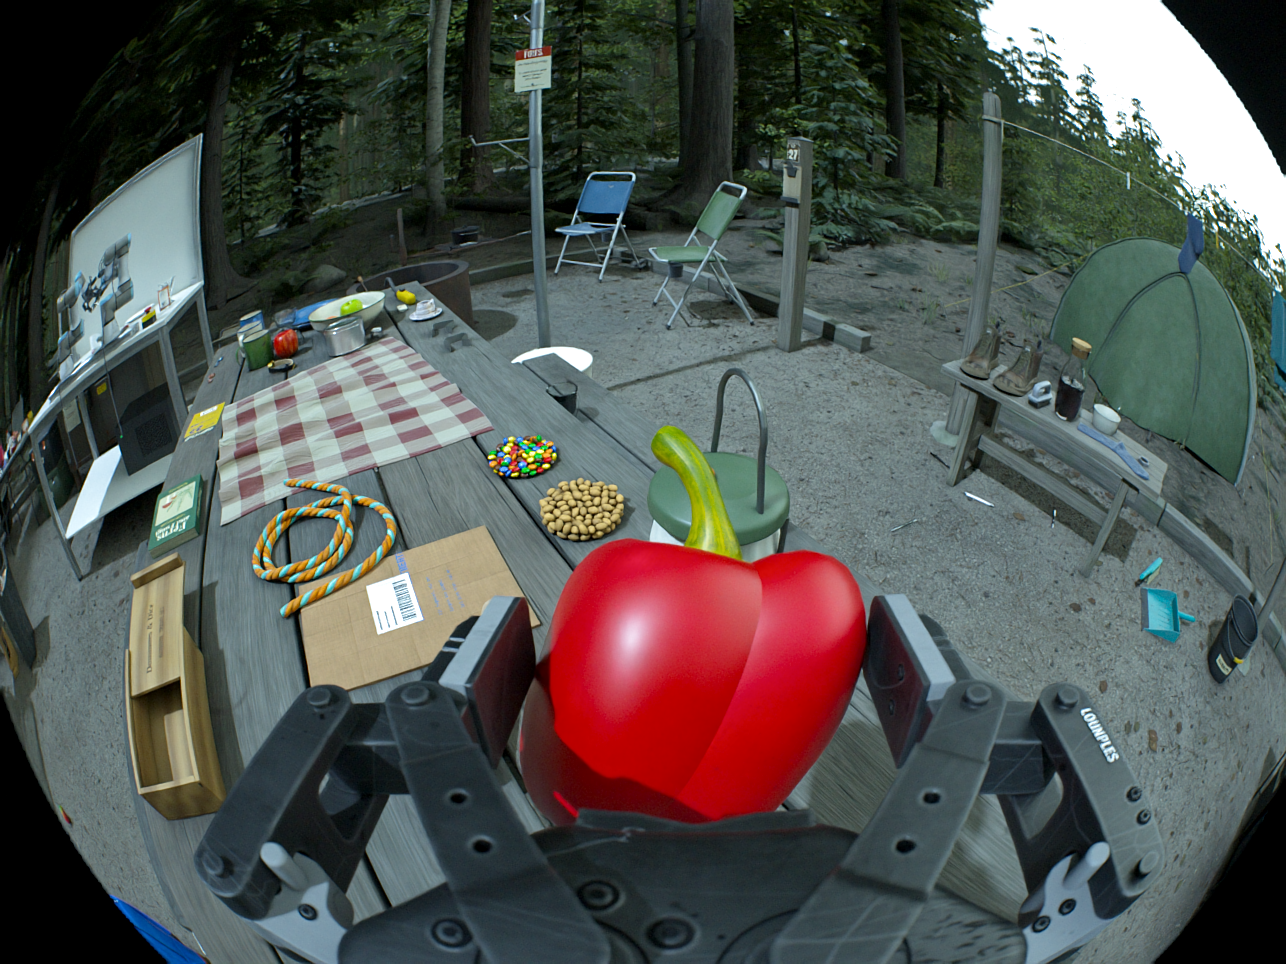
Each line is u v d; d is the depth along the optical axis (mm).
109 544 1552
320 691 80
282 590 526
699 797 103
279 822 51
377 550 571
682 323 3477
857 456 2196
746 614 110
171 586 440
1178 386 2271
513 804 358
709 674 104
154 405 1650
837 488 2013
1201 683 978
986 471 2113
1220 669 921
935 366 3037
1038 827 63
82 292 1008
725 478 407
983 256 1870
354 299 1290
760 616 111
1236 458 1867
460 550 593
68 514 1680
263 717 382
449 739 76
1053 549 1683
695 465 142
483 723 95
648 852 58
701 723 103
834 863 53
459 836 52
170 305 1597
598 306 3777
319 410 896
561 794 105
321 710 77
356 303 1277
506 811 57
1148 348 2513
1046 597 1491
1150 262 2581
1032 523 1814
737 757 104
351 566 568
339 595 524
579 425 829
